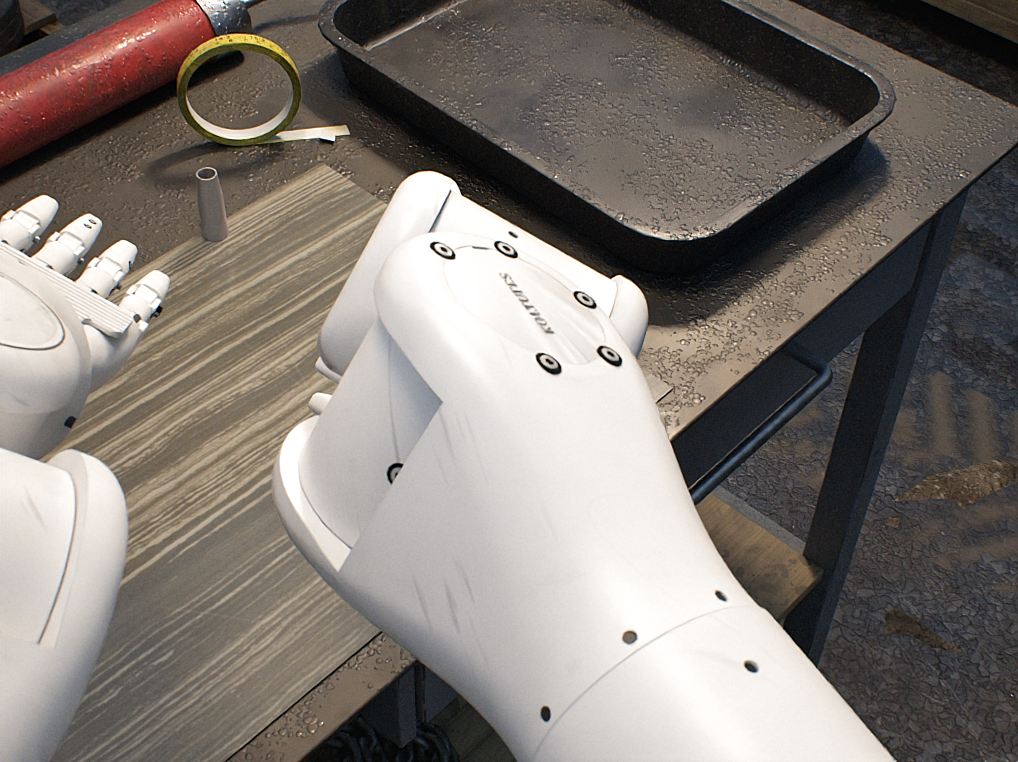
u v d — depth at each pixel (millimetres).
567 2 1266
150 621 820
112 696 787
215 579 841
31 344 410
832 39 1247
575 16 1251
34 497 366
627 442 409
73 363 425
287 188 1086
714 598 381
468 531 395
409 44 1215
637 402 425
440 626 404
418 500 407
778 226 1075
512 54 1209
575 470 391
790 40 1162
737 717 353
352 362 446
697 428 1054
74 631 350
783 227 1074
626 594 376
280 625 821
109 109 1122
